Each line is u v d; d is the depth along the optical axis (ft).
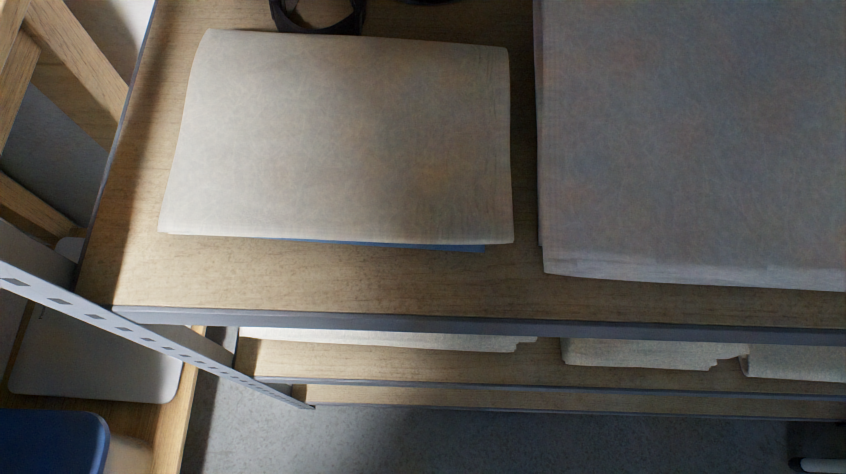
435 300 1.165
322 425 3.702
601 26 1.240
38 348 3.156
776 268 1.070
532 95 1.383
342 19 1.473
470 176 1.160
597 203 1.105
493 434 3.697
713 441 3.702
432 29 1.464
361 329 1.251
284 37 1.293
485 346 2.236
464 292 1.173
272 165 1.168
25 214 3.184
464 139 1.196
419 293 1.171
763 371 2.206
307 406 3.540
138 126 1.327
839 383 2.265
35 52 1.716
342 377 2.242
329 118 1.209
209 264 1.189
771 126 1.189
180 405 3.119
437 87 1.217
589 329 1.179
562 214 1.091
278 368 2.252
